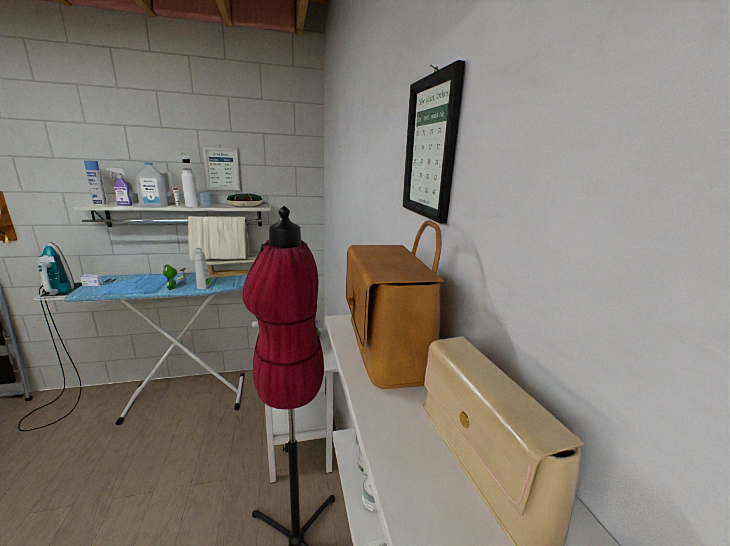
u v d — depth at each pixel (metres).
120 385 2.512
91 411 2.255
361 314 0.529
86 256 2.206
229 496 1.741
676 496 0.275
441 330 0.680
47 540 1.513
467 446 0.376
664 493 0.284
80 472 1.833
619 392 0.319
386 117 0.970
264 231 2.421
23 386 2.288
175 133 2.094
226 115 2.126
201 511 1.663
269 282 0.921
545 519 0.287
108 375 2.508
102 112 1.974
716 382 0.247
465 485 0.376
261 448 2.032
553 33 0.379
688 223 0.260
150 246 2.277
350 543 1.554
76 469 1.849
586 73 0.340
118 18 1.852
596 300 0.339
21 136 1.923
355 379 0.546
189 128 2.105
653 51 0.279
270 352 1.039
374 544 0.624
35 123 1.919
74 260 2.197
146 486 1.773
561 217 0.378
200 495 1.740
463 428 0.371
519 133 0.438
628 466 0.314
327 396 1.712
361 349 0.590
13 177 1.978
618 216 0.314
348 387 0.527
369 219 1.203
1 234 2.047
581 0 0.343
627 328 0.310
